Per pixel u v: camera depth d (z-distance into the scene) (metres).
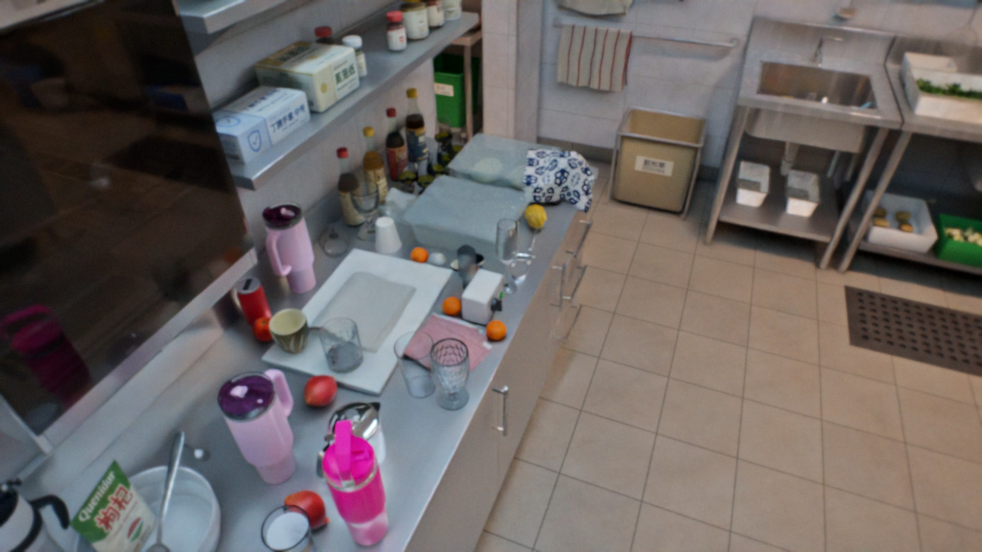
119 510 1.001
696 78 3.322
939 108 2.403
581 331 2.671
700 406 2.340
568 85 3.641
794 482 2.076
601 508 2.015
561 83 3.651
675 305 2.795
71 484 1.175
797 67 2.895
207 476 1.189
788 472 2.107
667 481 2.089
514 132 3.469
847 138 2.589
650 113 3.370
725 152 3.450
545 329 1.999
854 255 3.072
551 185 1.864
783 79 2.953
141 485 1.111
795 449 2.180
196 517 1.115
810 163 3.360
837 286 2.884
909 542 1.898
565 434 2.249
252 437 1.050
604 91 3.576
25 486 1.083
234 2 0.992
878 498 2.021
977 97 2.435
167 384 1.363
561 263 1.988
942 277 2.926
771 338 2.620
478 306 1.476
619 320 2.722
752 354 2.549
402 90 2.114
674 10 3.151
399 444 1.245
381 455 1.200
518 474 2.120
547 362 2.201
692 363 2.515
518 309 1.561
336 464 0.941
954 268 2.716
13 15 0.688
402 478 1.183
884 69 2.849
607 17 3.307
